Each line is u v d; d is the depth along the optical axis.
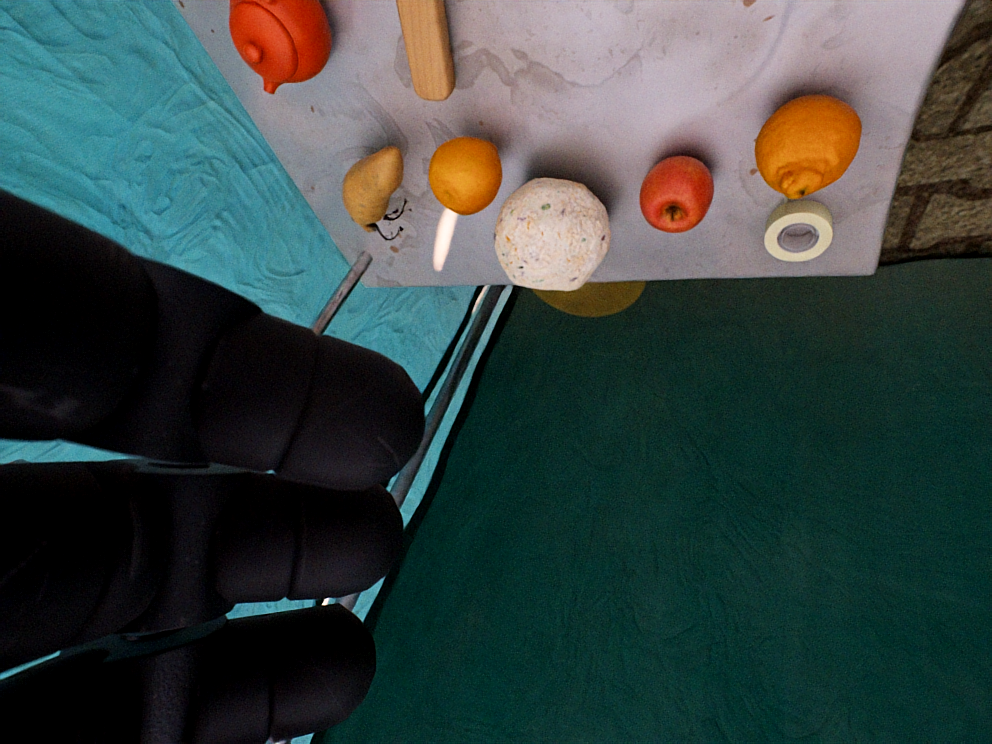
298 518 0.078
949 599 0.885
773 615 0.940
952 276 1.232
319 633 0.090
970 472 0.983
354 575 0.081
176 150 0.857
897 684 0.844
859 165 0.449
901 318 1.220
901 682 0.844
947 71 1.051
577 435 1.323
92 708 0.070
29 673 0.073
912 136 1.137
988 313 1.152
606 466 1.245
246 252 0.990
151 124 0.825
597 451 1.273
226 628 0.087
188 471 0.073
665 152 0.497
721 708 0.883
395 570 1.263
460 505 1.315
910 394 1.109
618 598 1.044
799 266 0.542
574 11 0.431
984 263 1.235
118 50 0.791
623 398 1.337
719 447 1.170
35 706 0.068
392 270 0.764
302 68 0.491
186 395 0.053
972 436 1.014
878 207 0.471
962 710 0.811
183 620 0.070
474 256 0.685
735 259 0.561
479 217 0.632
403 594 1.211
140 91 0.814
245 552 0.073
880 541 0.966
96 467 0.066
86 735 0.069
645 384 1.338
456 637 1.112
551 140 0.526
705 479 1.135
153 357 0.050
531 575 1.132
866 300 1.292
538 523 1.215
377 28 0.497
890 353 1.186
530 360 1.536
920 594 0.898
